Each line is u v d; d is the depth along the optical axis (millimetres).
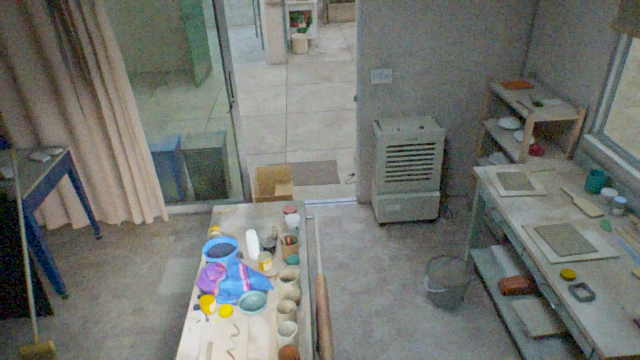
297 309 1998
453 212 3984
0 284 3022
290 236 2277
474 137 3878
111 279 3446
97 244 3818
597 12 2657
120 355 2850
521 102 3026
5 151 3385
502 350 2759
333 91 6662
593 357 1817
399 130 3474
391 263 3461
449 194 4178
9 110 3414
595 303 1915
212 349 1822
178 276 3441
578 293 1967
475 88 3642
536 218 2431
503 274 2948
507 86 3261
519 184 2655
